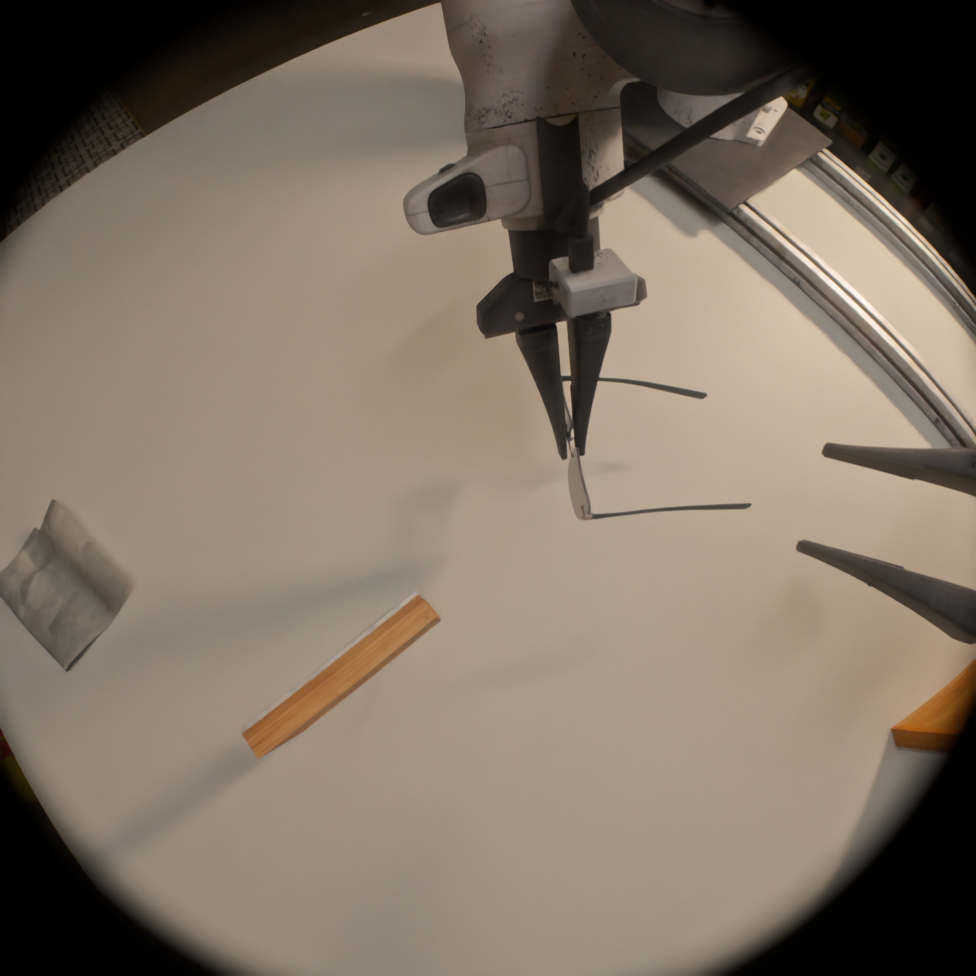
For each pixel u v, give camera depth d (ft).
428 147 1.929
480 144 0.782
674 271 1.763
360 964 1.101
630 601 1.405
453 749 1.279
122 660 1.316
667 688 1.335
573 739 1.292
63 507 1.444
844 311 1.681
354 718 1.295
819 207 1.914
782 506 1.501
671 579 1.426
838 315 1.697
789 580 1.431
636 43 0.449
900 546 1.470
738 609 1.403
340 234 1.777
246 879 1.158
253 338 1.635
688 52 0.428
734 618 1.395
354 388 1.586
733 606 1.406
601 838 1.216
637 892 1.173
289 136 1.946
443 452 1.528
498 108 0.720
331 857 1.187
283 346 1.628
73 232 1.788
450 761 1.269
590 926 1.145
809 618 1.398
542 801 1.243
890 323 1.740
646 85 1.942
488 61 0.685
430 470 1.509
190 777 1.232
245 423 1.542
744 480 1.524
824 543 1.468
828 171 1.909
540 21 0.618
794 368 1.655
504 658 1.351
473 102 0.754
